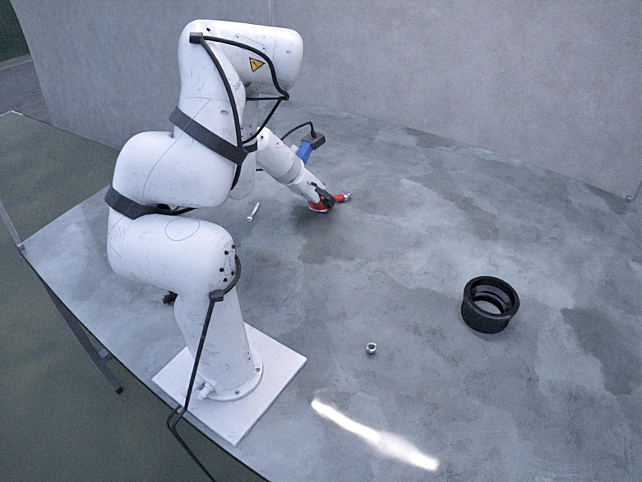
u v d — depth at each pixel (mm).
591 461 497
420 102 1545
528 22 1128
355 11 1455
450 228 979
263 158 798
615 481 468
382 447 554
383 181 1155
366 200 1076
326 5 1502
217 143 435
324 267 870
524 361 665
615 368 630
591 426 545
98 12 2318
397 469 525
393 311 771
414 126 1623
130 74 2502
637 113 1070
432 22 1322
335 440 565
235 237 952
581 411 570
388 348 702
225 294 488
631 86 1037
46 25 2827
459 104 1457
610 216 1032
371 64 1563
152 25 2108
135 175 445
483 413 590
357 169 1210
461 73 1380
